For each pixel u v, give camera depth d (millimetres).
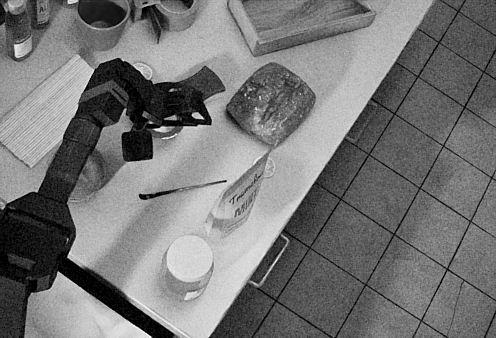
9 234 966
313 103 1599
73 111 1470
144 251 1373
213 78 1578
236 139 1550
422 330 2305
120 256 1355
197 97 1219
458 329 2339
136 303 1327
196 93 1217
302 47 1721
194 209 1445
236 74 1633
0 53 1499
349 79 1710
